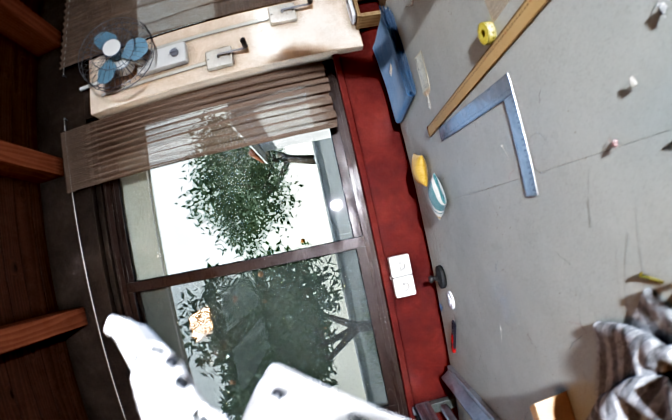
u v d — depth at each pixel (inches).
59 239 62.99
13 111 57.39
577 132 18.51
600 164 17.13
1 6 46.58
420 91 46.18
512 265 30.51
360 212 65.33
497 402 38.65
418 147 53.49
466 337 47.59
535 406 23.22
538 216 24.81
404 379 61.56
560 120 19.85
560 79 18.80
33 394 48.88
